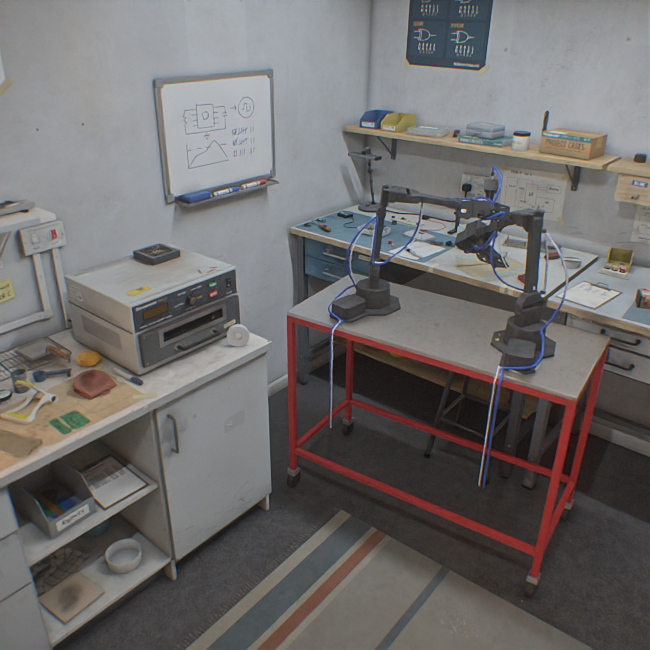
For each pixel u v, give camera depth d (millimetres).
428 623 2098
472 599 2186
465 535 2459
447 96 2962
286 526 2495
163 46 2268
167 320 2003
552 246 2817
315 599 2181
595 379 2245
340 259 2942
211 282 2094
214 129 2539
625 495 2668
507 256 2709
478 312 2347
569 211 2775
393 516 2549
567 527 2500
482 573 2293
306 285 3184
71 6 1979
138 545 2202
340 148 3198
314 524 2506
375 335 2175
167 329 1986
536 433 2579
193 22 2333
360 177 3398
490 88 2817
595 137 2458
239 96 2587
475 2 2729
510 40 2690
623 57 2436
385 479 2750
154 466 2037
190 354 2127
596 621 2112
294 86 2825
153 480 2077
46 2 1919
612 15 2412
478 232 2154
